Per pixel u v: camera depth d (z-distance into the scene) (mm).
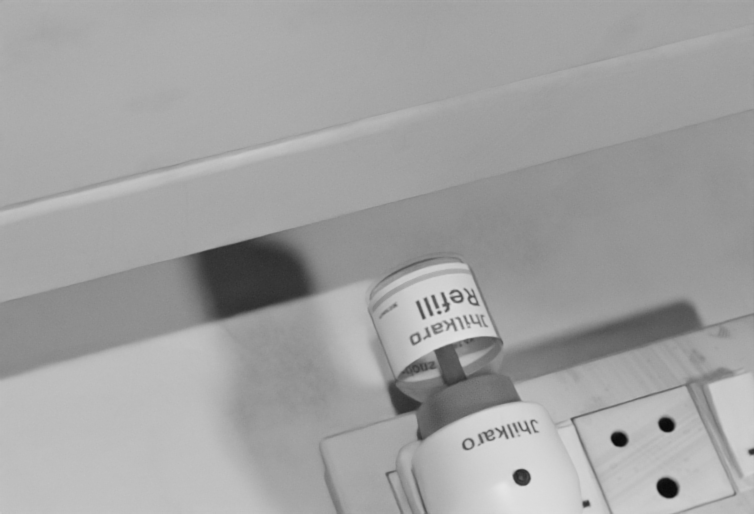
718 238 782
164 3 478
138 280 739
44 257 575
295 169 581
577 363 748
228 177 570
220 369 727
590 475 686
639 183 789
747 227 786
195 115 533
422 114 580
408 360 646
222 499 704
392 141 587
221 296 741
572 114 614
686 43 604
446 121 588
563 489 622
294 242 755
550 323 754
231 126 545
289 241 755
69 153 527
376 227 763
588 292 763
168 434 713
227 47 507
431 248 762
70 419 710
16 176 528
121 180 555
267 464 712
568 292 762
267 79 529
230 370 727
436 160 609
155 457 708
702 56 610
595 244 773
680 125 652
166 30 489
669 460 698
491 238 768
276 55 519
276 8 498
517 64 573
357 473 681
